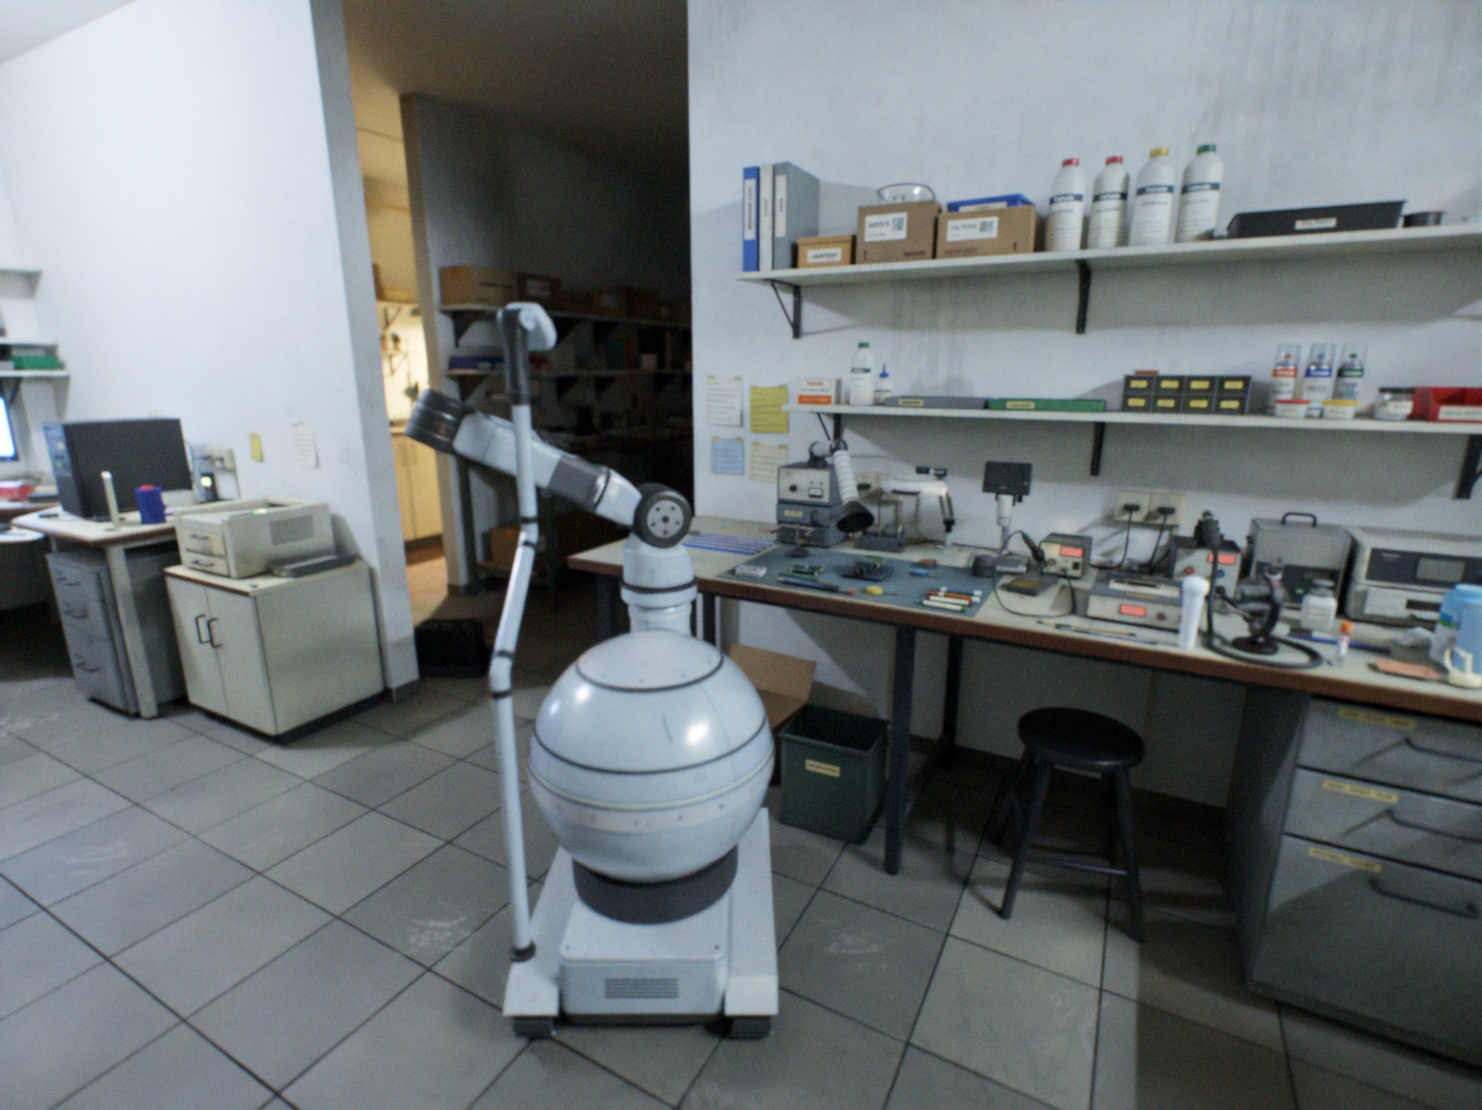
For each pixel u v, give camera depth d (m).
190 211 2.933
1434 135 1.662
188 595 2.671
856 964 1.682
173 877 1.963
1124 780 1.729
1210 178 1.741
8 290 3.670
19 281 3.701
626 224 5.298
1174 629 1.574
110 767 2.505
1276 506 1.950
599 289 4.748
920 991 1.610
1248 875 1.708
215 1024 1.525
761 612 2.797
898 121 2.196
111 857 2.043
